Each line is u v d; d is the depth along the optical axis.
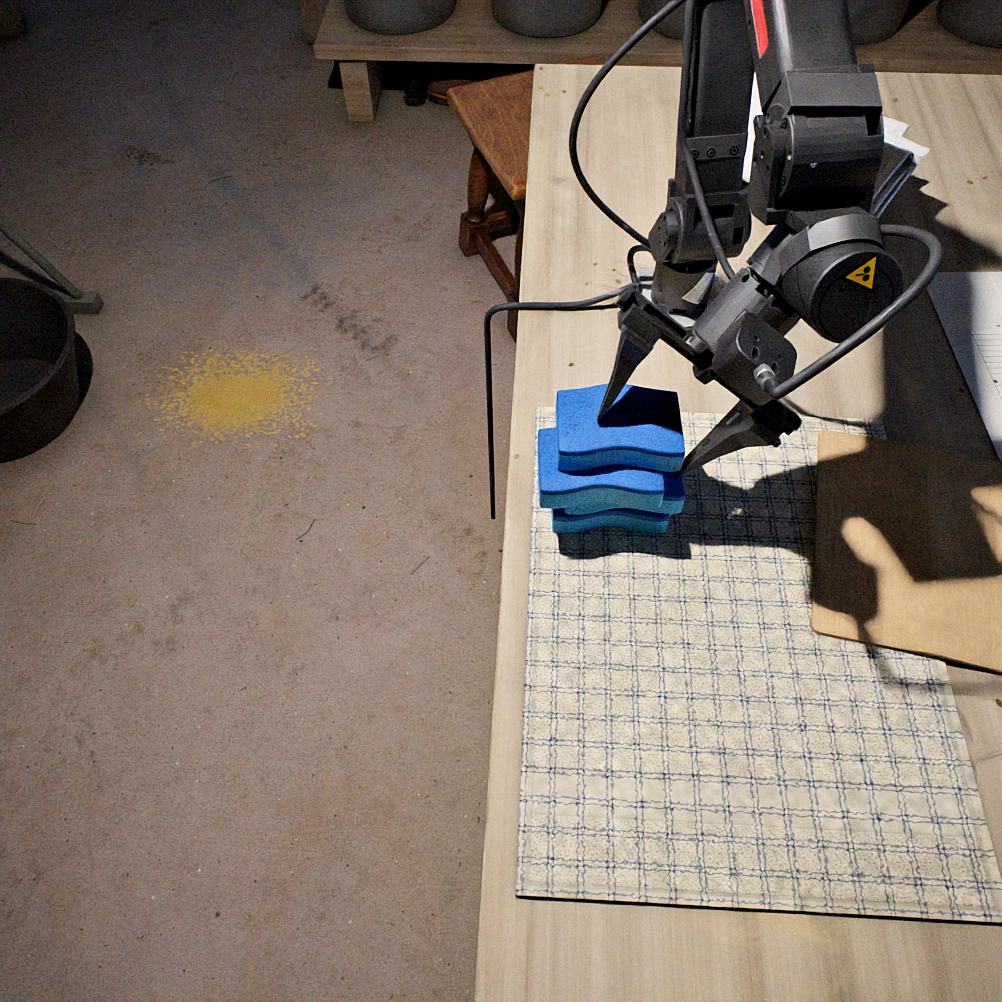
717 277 0.916
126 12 2.979
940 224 0.990
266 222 2.316
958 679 0.670
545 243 0.973
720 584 0.714
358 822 1.417
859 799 0.613
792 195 0.559
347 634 1.613
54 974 1.292
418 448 1.868
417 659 1.583
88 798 1.441
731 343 0.543
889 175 0.910
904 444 0.791
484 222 2.158
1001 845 0.599
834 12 0.547
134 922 1.332
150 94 2.680
